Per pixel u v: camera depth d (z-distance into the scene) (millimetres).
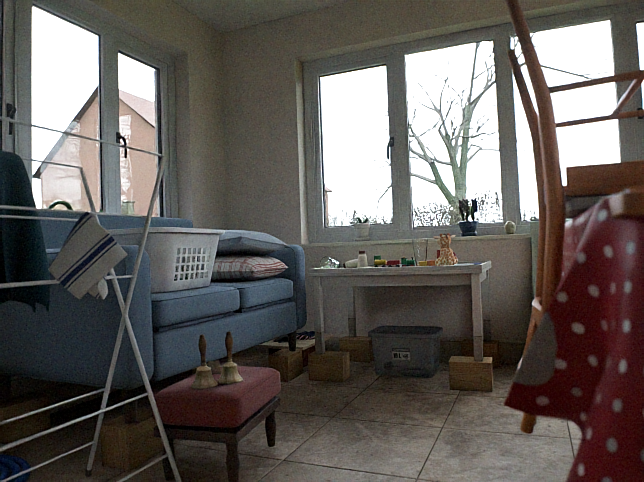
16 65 2260
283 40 3460
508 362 2857
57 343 1685
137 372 1594
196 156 3332
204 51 3459
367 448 1717
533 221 2776
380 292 3178
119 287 1584
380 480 1469
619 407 584
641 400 563
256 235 2452
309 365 2674
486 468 1513
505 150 2992
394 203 3277
